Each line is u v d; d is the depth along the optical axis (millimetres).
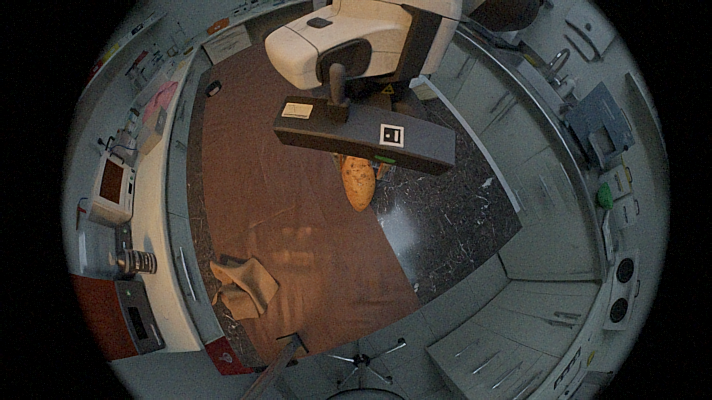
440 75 932
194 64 671
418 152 111
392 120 113
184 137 574
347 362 936
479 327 844
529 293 788
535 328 505
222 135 483
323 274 391
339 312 368
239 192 432
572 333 280
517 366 364
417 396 842
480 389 392
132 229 295
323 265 397
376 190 452
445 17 63
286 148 474
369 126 110
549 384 165
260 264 384
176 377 227
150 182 349
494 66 579
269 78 563
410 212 441
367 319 366
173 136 485
